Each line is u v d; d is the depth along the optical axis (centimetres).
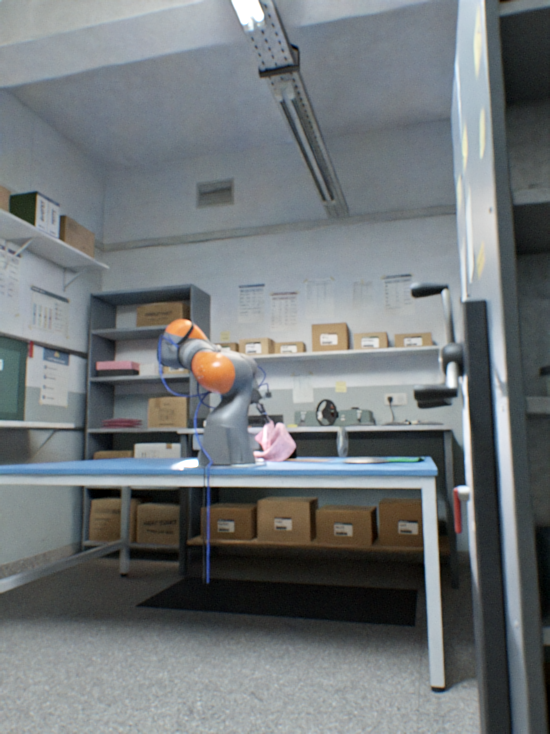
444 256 395.6
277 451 270.7
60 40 239.2
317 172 334.0
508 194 100.1
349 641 230.9
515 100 131.0
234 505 379.3
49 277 400.8
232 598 294.0
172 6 221.6
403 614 264.1
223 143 437.6
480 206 123.3
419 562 373.3
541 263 125.9
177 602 287.5
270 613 267.6
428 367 389.0
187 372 403.9
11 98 371.1
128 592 309.8
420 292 131.2
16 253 357.5
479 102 116.1
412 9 303.2
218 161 451.5
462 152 168.0
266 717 168.3
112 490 439.6
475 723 163.4
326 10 224.1
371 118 405.7
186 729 161.7
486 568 113.0
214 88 369.3
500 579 112.1
